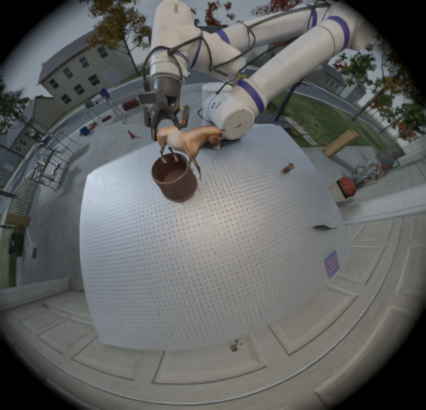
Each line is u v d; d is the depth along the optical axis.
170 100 0.192
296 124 2.029
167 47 0.088
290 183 0.512
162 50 0.098
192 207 0.483
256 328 0.277
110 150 1.820
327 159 1.596
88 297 0.312
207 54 0.128
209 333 0.282
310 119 2.249
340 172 1.474
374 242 0.287
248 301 0.331
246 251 0.409
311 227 0.421
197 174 0.542
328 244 0.378
